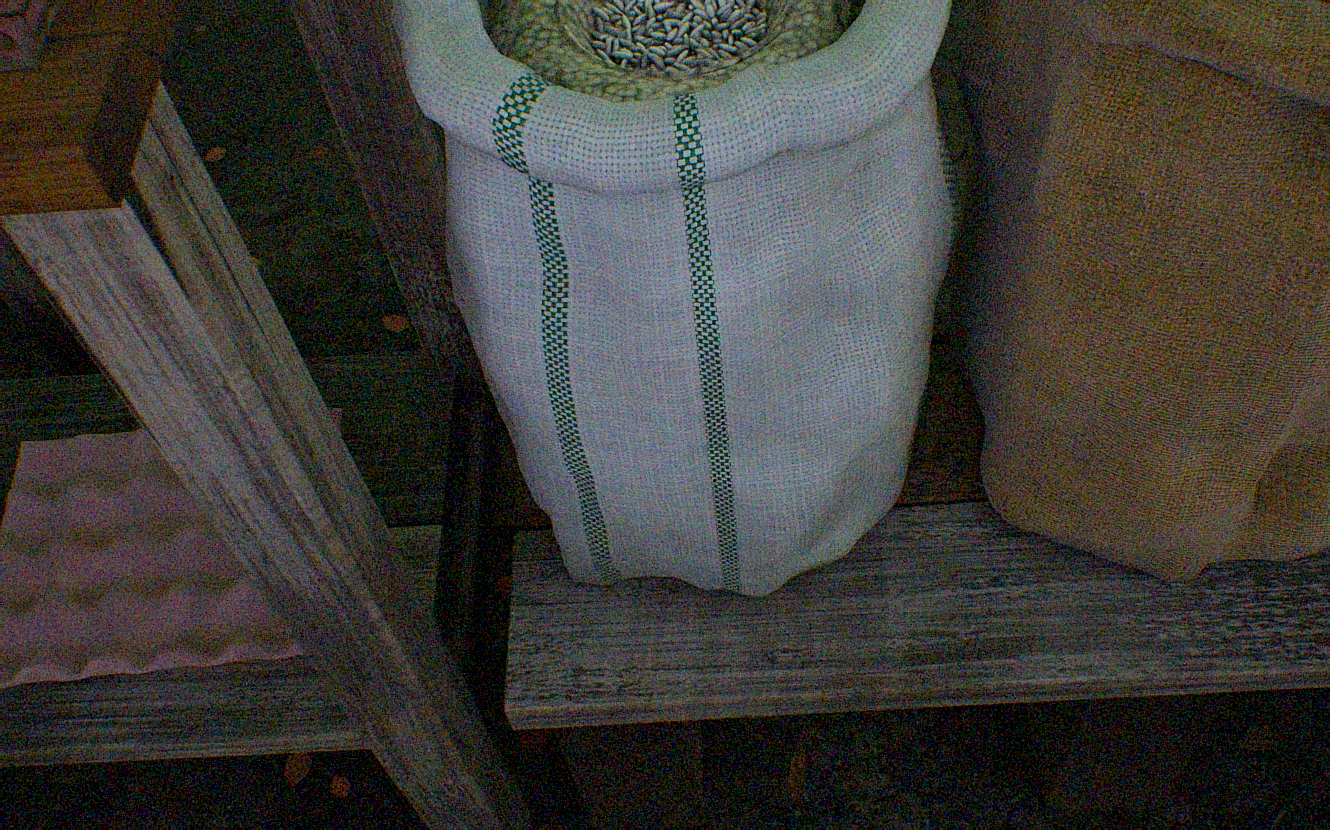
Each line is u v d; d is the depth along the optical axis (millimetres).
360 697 774
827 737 1102
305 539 625
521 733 1126
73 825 1118
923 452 854
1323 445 698
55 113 413
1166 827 1035
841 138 512
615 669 786
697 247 557
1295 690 1089
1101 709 886
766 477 674
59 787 1139
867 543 820
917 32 514
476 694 957
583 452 671
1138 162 566
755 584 768
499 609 1199
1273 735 1067
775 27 590
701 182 512
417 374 1058
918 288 628
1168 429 659
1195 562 745
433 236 927
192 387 528
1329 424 680
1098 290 621
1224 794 1046
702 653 787
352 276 1452
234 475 580
